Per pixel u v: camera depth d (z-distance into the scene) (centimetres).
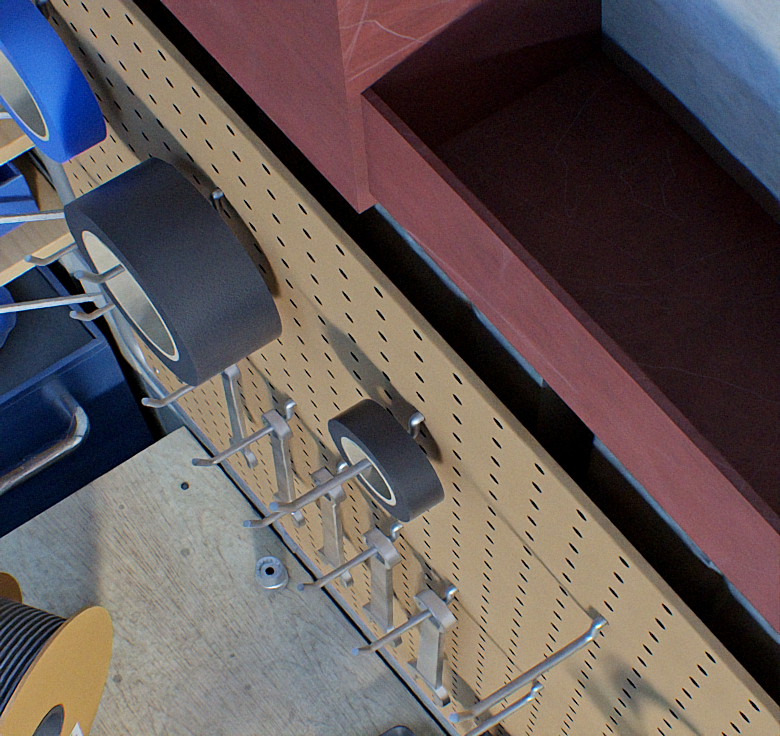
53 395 198.2
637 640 80.8
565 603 88.1
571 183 54.6
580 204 54.3
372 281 78.4
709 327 52.7
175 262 90.6
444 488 94.0
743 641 77.1
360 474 91.7
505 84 54.2
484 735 139.2
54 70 96.3
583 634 85.2
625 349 52.5
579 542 78.1
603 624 83.3
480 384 76.1
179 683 187.7
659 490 50.3
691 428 45.6
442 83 51.7
